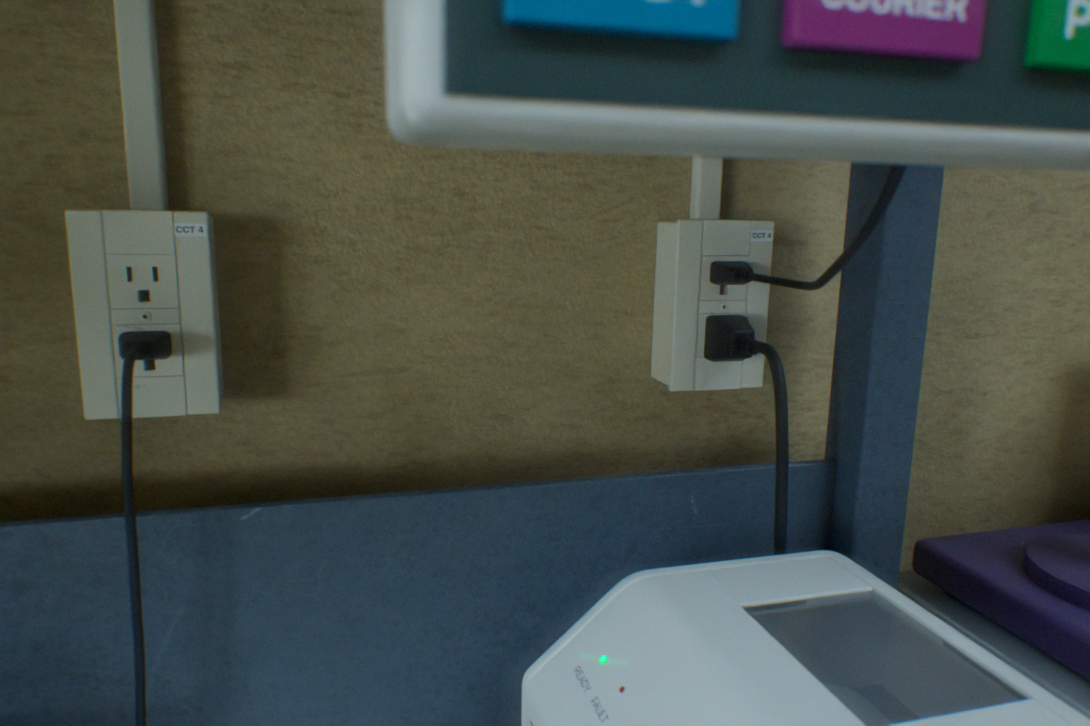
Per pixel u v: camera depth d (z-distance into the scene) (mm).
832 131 184
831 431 534
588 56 164
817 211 579
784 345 593
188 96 455
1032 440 678
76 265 420
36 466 470
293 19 462
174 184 462
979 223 620
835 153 198
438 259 511
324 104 475
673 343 524
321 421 511
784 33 174
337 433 515
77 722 426
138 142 441
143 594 423
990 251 628
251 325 488
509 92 161
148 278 431
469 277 519
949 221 612
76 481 478
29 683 416
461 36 157
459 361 528
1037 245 640
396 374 518
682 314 522
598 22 159
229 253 477
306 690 458
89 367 431
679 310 521
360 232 495
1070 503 704
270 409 501
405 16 156
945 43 182
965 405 651
